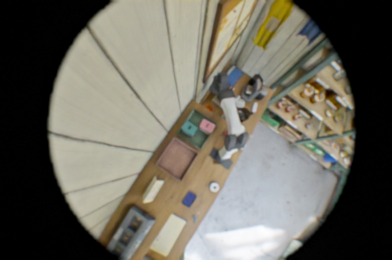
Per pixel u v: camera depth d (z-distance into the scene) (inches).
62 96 4.98
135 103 11.07
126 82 8.74
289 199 74.01
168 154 26.11
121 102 9.33
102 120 8.49
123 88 8.69
